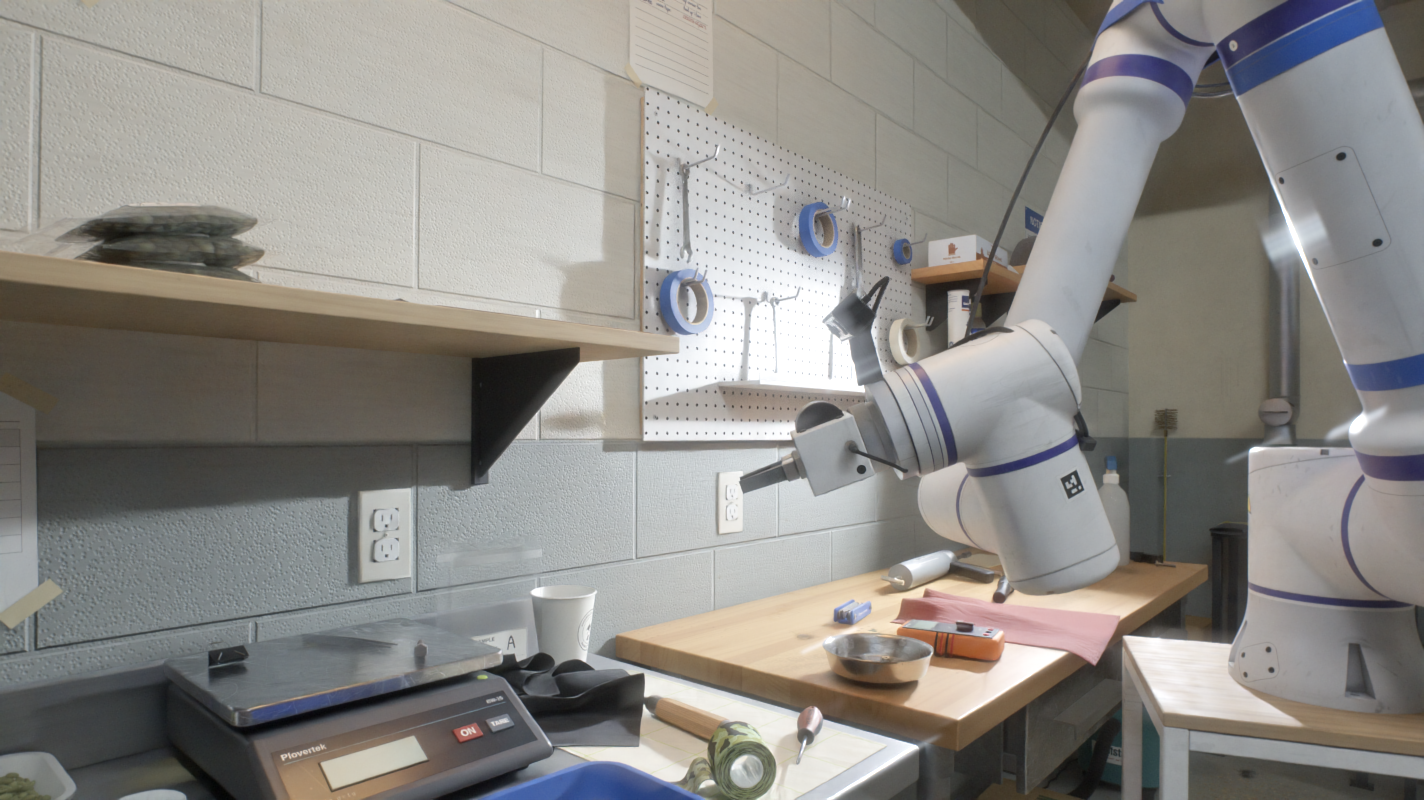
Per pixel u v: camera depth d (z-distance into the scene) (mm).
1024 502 691
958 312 2007
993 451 697
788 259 1655
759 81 1625
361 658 820
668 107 1393
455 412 1115
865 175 1934
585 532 1288
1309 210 740
